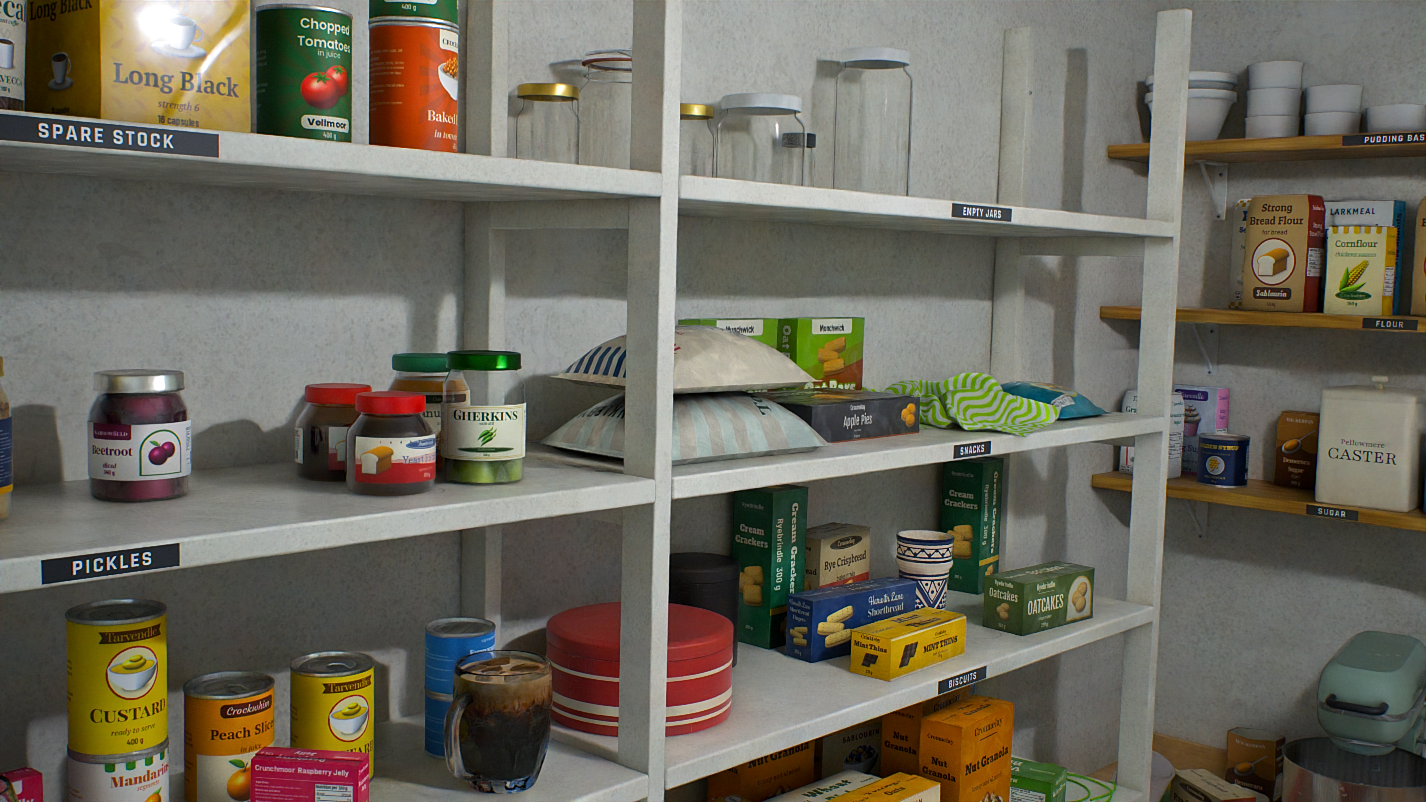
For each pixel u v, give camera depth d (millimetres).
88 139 904
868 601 1775
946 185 2120
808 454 1508
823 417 1594
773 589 1772
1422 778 2098
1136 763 2099
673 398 1440
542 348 1577
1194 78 2394
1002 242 2216
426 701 1361
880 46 1977
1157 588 2073
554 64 1558
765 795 1788
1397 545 2350
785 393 1724
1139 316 2434
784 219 1733
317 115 1104
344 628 1419
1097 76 2420
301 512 1082
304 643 1388
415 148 1166
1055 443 1822
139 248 1238
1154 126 2034
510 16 1509
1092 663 2573
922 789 1704
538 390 1578
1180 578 2615
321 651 1402
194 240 1274
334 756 1144
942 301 2136
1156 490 2057
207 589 1309
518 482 1260
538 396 1578
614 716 1425
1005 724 1833
